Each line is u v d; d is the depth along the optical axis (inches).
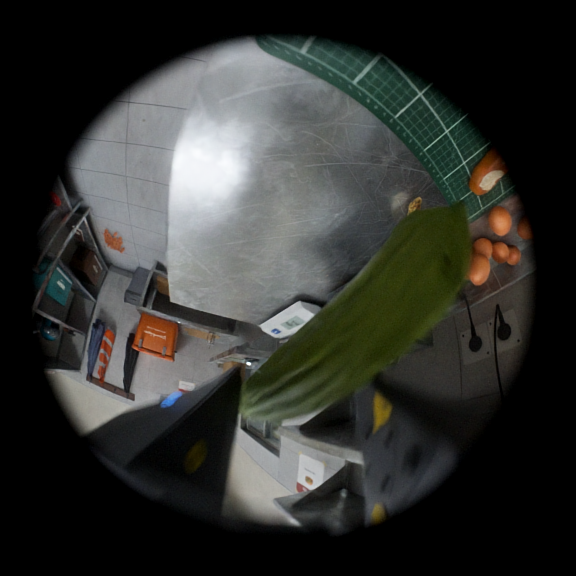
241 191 8.03
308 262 12.72
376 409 2.18
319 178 7.23
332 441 12.92
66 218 29.92
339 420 20.55
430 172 5.44
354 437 13.30
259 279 15.00
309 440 14.38
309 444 14.11
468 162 4.03
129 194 40.88
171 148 31.19
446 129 3.33
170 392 72.79
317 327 2.57
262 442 42.97
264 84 3.53
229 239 11.06
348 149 5.77
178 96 19.20
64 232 38.82
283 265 13.20
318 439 13.90
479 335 10.03
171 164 35.44
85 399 42.37
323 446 12.60
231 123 4.96
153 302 84.99
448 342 14.23
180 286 16.88
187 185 7.47
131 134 23.67
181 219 9.46
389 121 4.09
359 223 9.29
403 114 3.61
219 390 2.52
